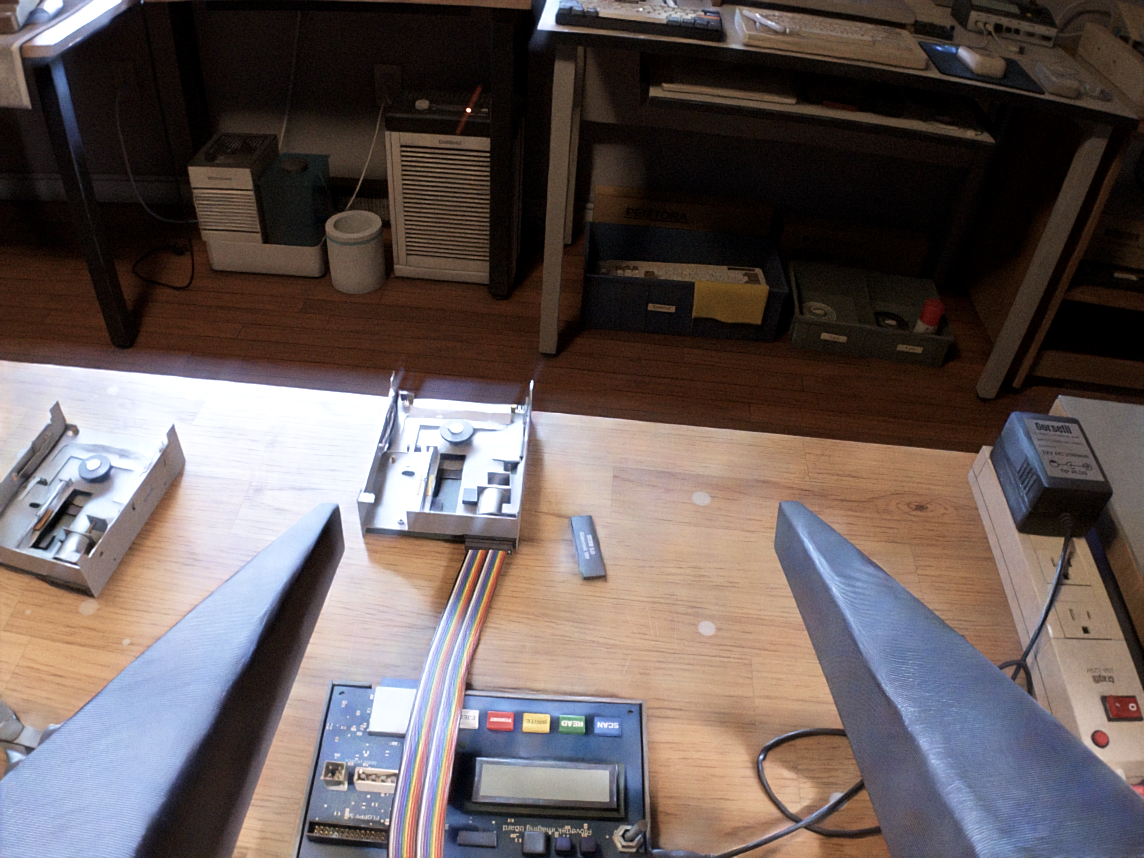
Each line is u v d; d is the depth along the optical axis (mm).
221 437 612
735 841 418
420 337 1960
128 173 2218
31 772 91
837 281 2168
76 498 553
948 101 1612
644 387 1875
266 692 124
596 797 410
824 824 425
